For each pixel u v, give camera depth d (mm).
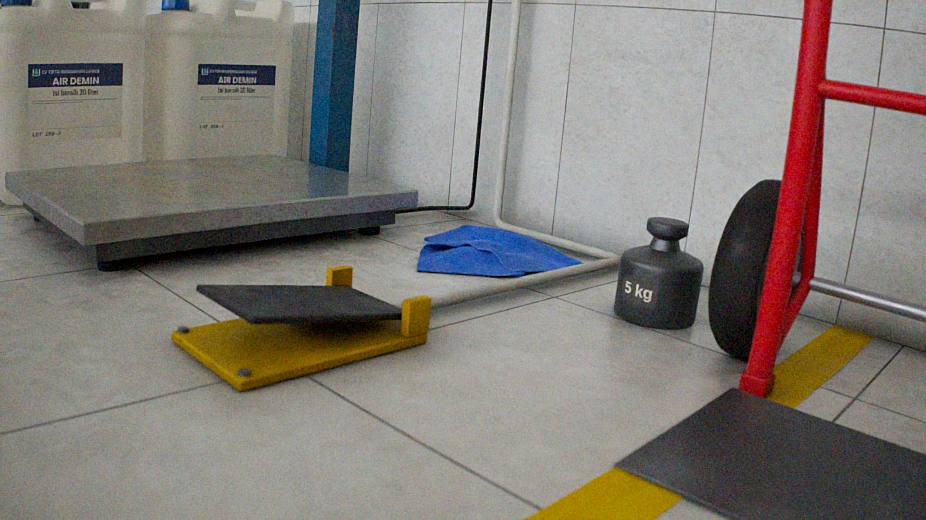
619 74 1132
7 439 489
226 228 1003
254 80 1499
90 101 1257
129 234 875
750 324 724
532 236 1252
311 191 1120
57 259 935
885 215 878
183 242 959
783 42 940
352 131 1609
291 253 1066
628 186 1152
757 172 998
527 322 862
